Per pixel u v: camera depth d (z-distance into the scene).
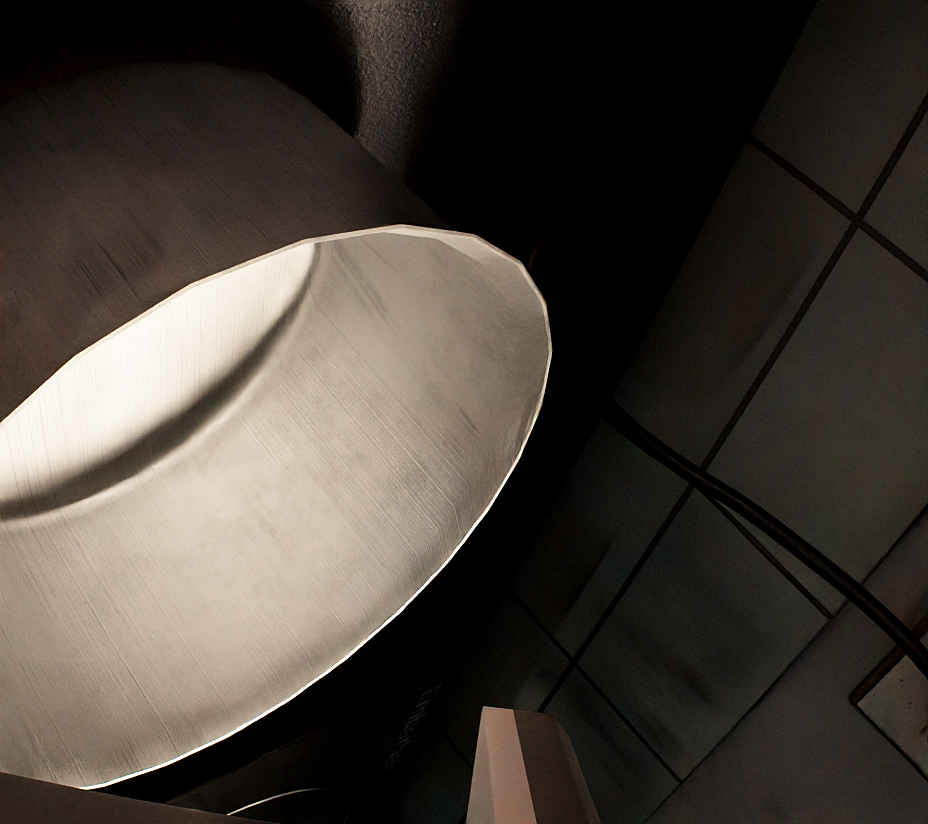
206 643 0.271
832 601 0.444
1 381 0.144
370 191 0.184
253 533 0.290
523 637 0.606
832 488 0.431
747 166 0.423
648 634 0.532
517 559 0.586
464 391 0.259
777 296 0.429
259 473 0.297
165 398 0.290
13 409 0.137
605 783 0.585
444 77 0.280
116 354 0.265
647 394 0.494
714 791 0.539
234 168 0.170
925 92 0.358
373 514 0.281
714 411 0.468
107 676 0.254
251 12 0.224
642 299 0.460
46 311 0.147
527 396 0.245
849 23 0.373
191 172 0.166
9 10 0.185
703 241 0.449
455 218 0.329
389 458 0.280
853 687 0.459
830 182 0.397
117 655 0.260
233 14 0.221
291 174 0.174
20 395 0.140
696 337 0.465
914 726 0.386
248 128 0.182
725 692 0.502
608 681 0.562
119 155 0.167
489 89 0.296
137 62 0.188
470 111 0.297
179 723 0.253
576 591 0.564
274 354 0.303
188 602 0.278
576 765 0.092
